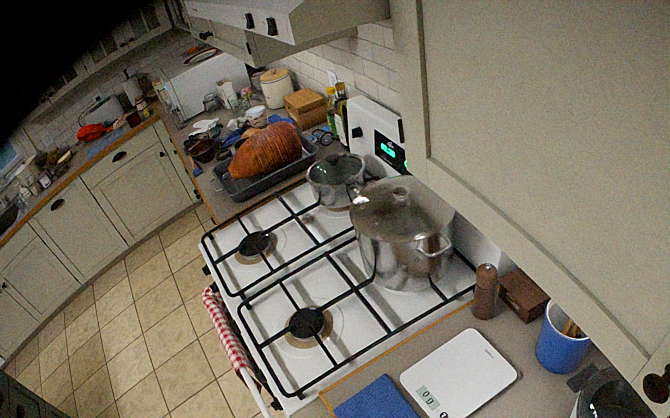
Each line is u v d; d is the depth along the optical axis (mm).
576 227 419
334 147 1415
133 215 2293
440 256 1025
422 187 965
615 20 196
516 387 1024
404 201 941
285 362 1104
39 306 2211
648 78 219
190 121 1666
